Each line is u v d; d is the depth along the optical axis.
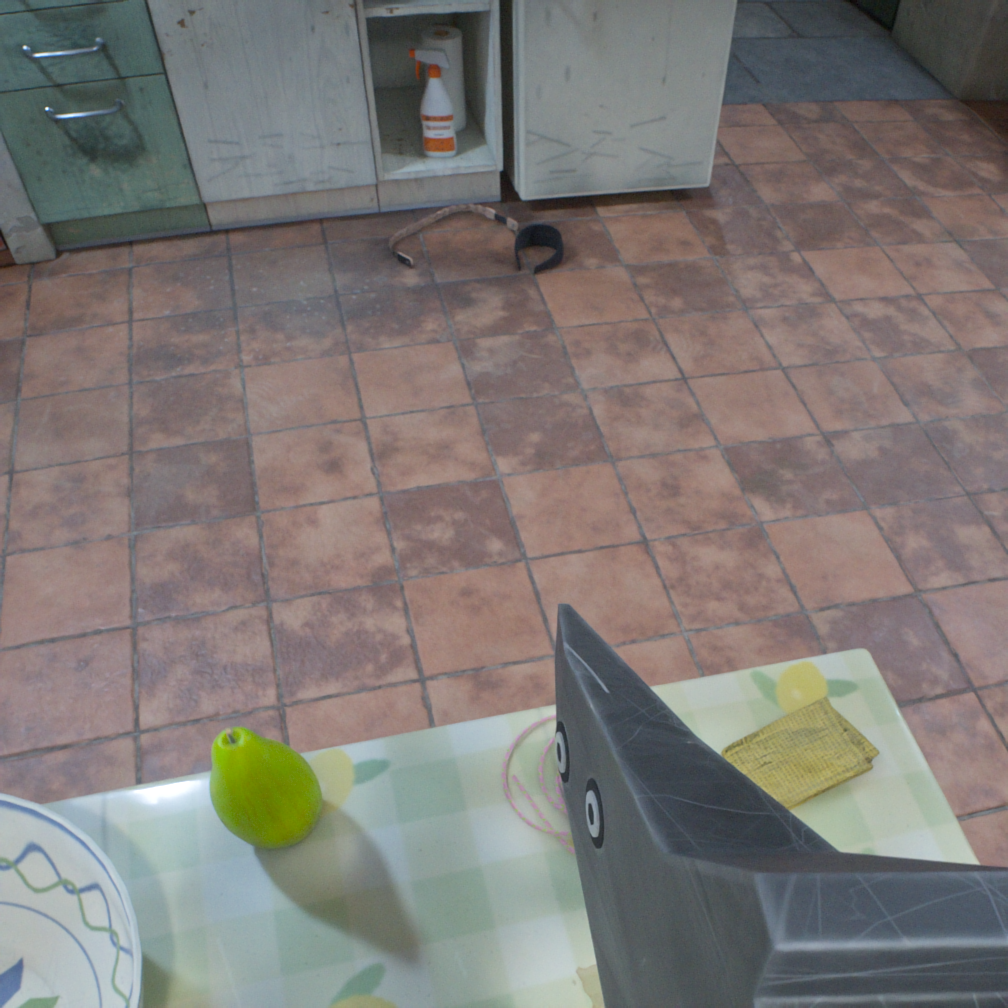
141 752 1.526
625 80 2.184
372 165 2.237
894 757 0.668
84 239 2.248
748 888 0.061
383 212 2.398
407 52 2.469
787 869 0.063
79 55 1.863
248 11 1.884
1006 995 0.062
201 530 1.781
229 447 1.904
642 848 0.087
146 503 1.811
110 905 0.527
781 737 0.661
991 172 2.736
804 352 2.181
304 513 1.819
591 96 2.197
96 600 1.681
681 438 1.993
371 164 2.234
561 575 1.772
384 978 0.565
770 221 2.484
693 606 1.752
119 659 1.618
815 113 2.857
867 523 1.895
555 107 2.199
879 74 3.053
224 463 1.879
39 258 2.208
